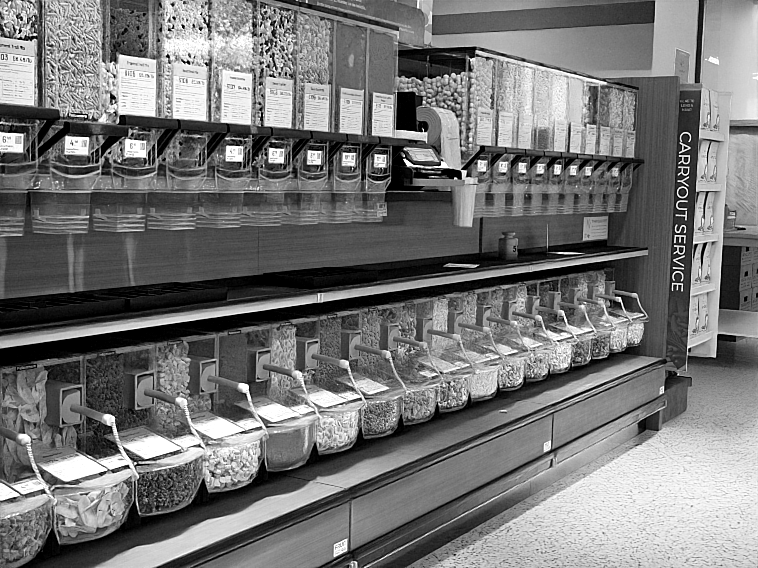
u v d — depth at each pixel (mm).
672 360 4687
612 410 4098
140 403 2294
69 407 2124
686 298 4635
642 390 4387
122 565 2041
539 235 4124
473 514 3312
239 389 2417
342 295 2669
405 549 2968
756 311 7885
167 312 2140
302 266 2840
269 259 2718
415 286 2971
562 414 3674
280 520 2335
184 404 2245
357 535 2614
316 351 2825
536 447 3505
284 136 2478
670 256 4645
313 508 2434
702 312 4939
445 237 3492
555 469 3849
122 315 2037
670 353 4689
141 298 2112
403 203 3252
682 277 4638
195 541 2185
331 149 2709
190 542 2178
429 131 3281
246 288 2578
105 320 2001
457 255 3578
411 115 3273
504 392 3799
